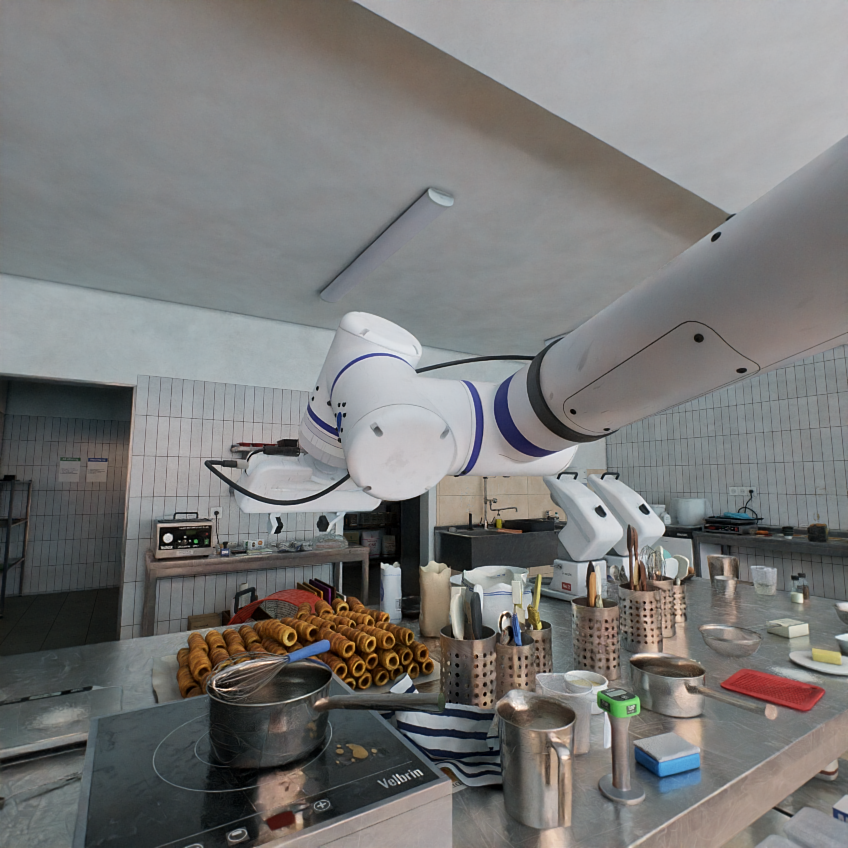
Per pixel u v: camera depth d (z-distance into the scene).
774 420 4.694
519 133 1.943
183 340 3.800
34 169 2.160
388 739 0.753
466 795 0.775
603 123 1.643
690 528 4.733
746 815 0.832
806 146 1.746
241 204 2.445
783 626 1.573
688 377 0.285
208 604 3.707
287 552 3.464
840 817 1.576
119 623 3.397
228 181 2.256
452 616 0.990
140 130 1.923
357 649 1.195
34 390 5.928
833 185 0.198
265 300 3.746
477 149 2.039
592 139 1.976
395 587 1.727
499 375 5.492
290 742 0.683
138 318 3.650
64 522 5.956
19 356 3.252
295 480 0.596
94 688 1.108
